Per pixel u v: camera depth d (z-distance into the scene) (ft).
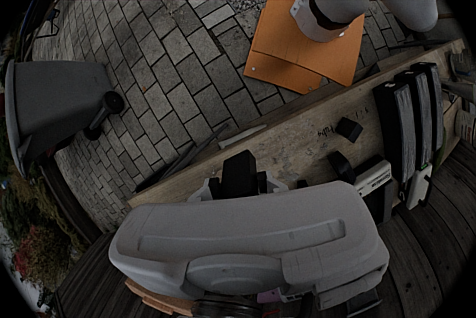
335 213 0.289
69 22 2.303
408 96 0.572
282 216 0.322
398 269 0.642
